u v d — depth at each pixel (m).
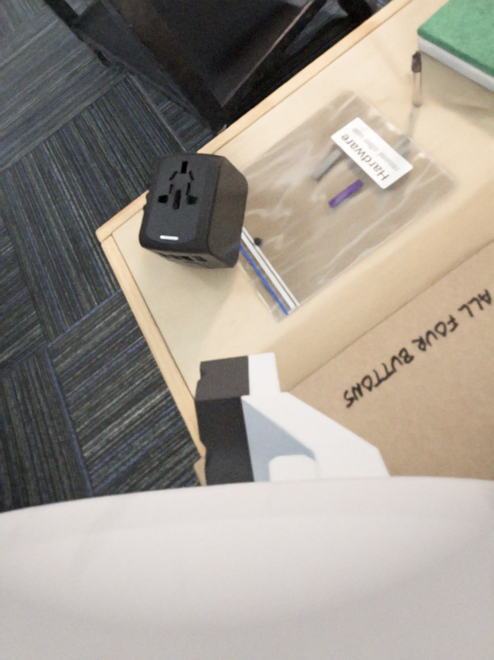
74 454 1.177
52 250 1.460
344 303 0.296
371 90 0.350
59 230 1.483
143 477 1.098
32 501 1.171
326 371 0.268
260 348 0.303
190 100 1.103
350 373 0.263
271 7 1.295
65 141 1.638
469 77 0.323
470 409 0.240
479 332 0.250
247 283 0.323
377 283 0.294
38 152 1.663
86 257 1.403
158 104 1.554
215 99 1.164
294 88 0.375
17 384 1.312
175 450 1.096
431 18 0.330
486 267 0.261
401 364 0.256
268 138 0.364
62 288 1.389
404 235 0.300
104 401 1.203
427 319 0.261
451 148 0.312
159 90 1.318
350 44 0.374
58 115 1.706
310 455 0.066
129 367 1.216
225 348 0.310
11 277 1.474
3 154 1.723
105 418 1.185
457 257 0.284
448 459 0.236
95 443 1.169
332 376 0.266
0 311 1.435
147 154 1.483
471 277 0.262
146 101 1.579
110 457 1.142
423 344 0.256
